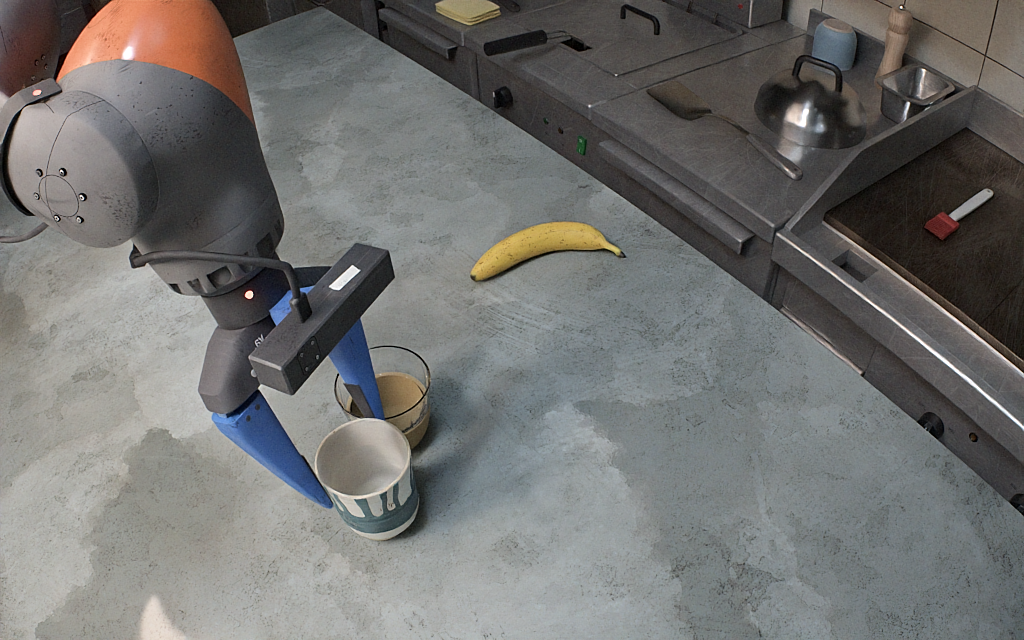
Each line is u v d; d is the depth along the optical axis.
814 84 1.150
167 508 0.709
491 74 1.536
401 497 0.628
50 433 0.779
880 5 1.325
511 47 1.313
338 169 1.096
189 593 0.643
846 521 0.659
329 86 1.287
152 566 0.662
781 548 0.647
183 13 0.412
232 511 0.706
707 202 1.126
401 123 1.176
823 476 0.696
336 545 0.678
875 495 0.675
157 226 0.444
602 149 1.247
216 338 0.525
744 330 0.835
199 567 0.663
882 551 0.632
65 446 0.765
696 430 0.746
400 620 0.624
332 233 0.992
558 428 0.758
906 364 0.940
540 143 1.112
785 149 1.142
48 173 0.380
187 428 0.779
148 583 0.650
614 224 0.973
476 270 0.890
